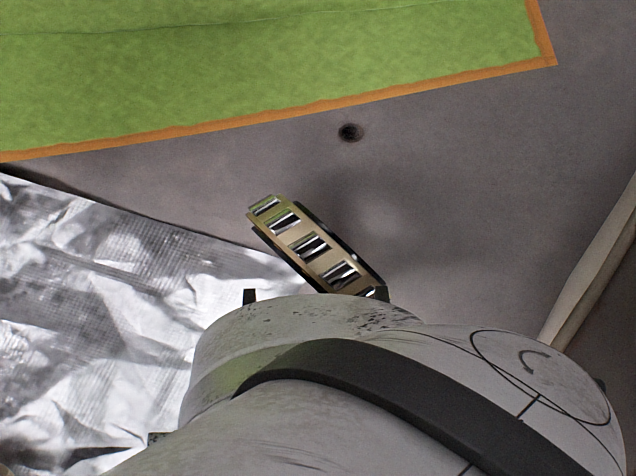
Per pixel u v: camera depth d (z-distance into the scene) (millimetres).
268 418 205
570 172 493
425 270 496
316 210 492
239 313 383
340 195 491
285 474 187
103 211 487
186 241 490
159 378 495
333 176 491
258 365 328
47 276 489
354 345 227
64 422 496
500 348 264
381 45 483
